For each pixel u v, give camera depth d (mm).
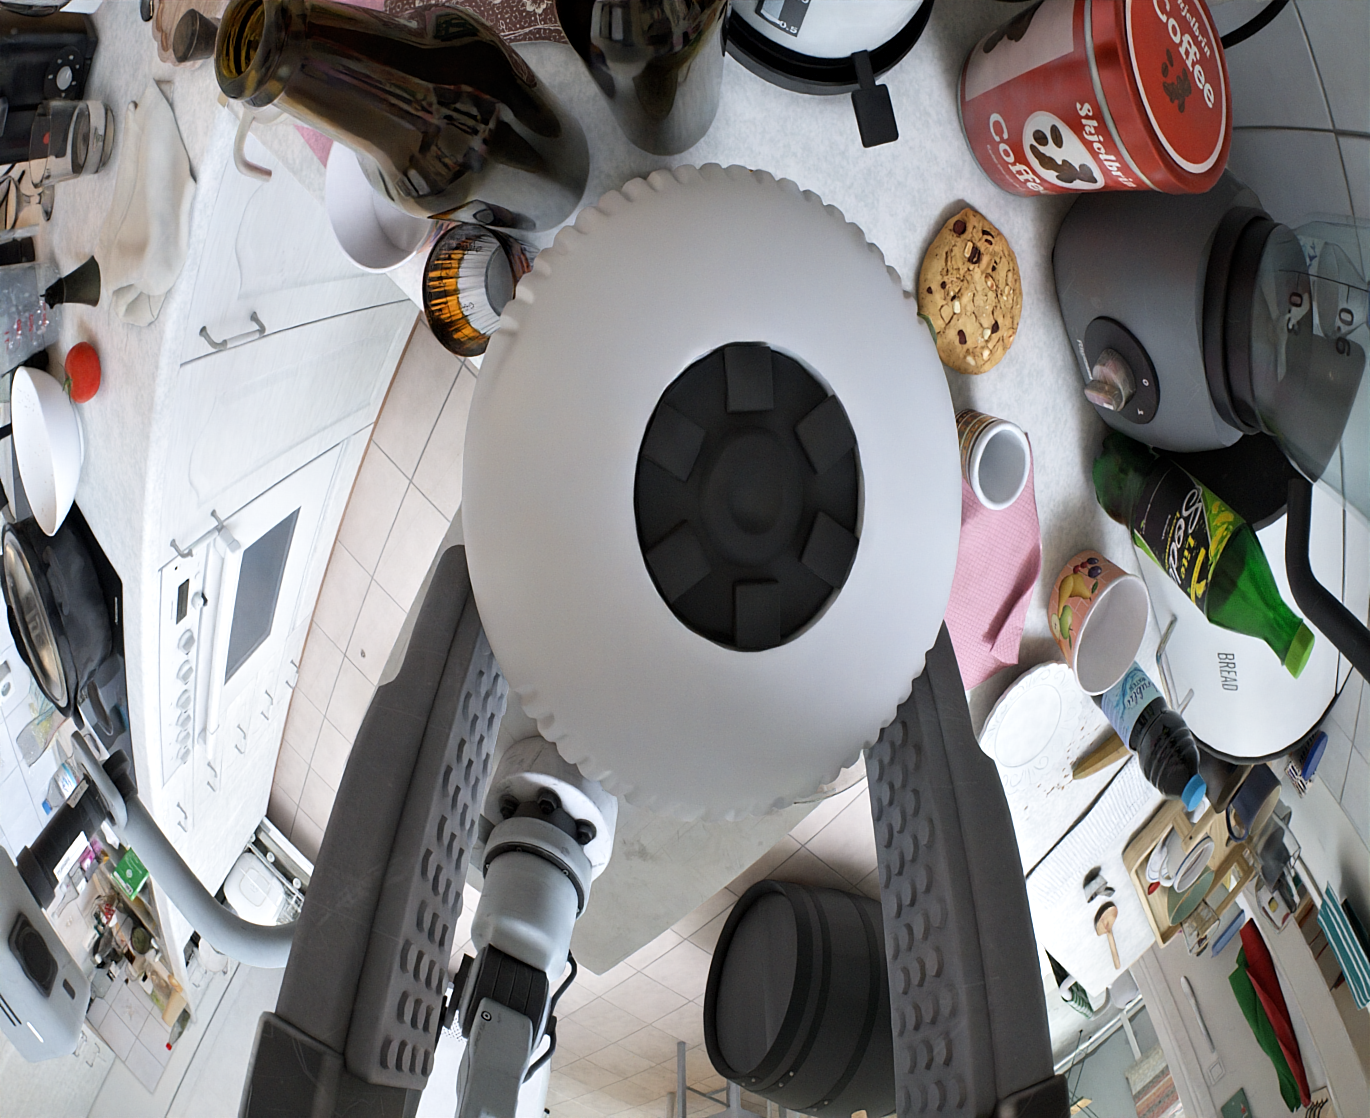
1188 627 311
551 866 427
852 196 304
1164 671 334
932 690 63
